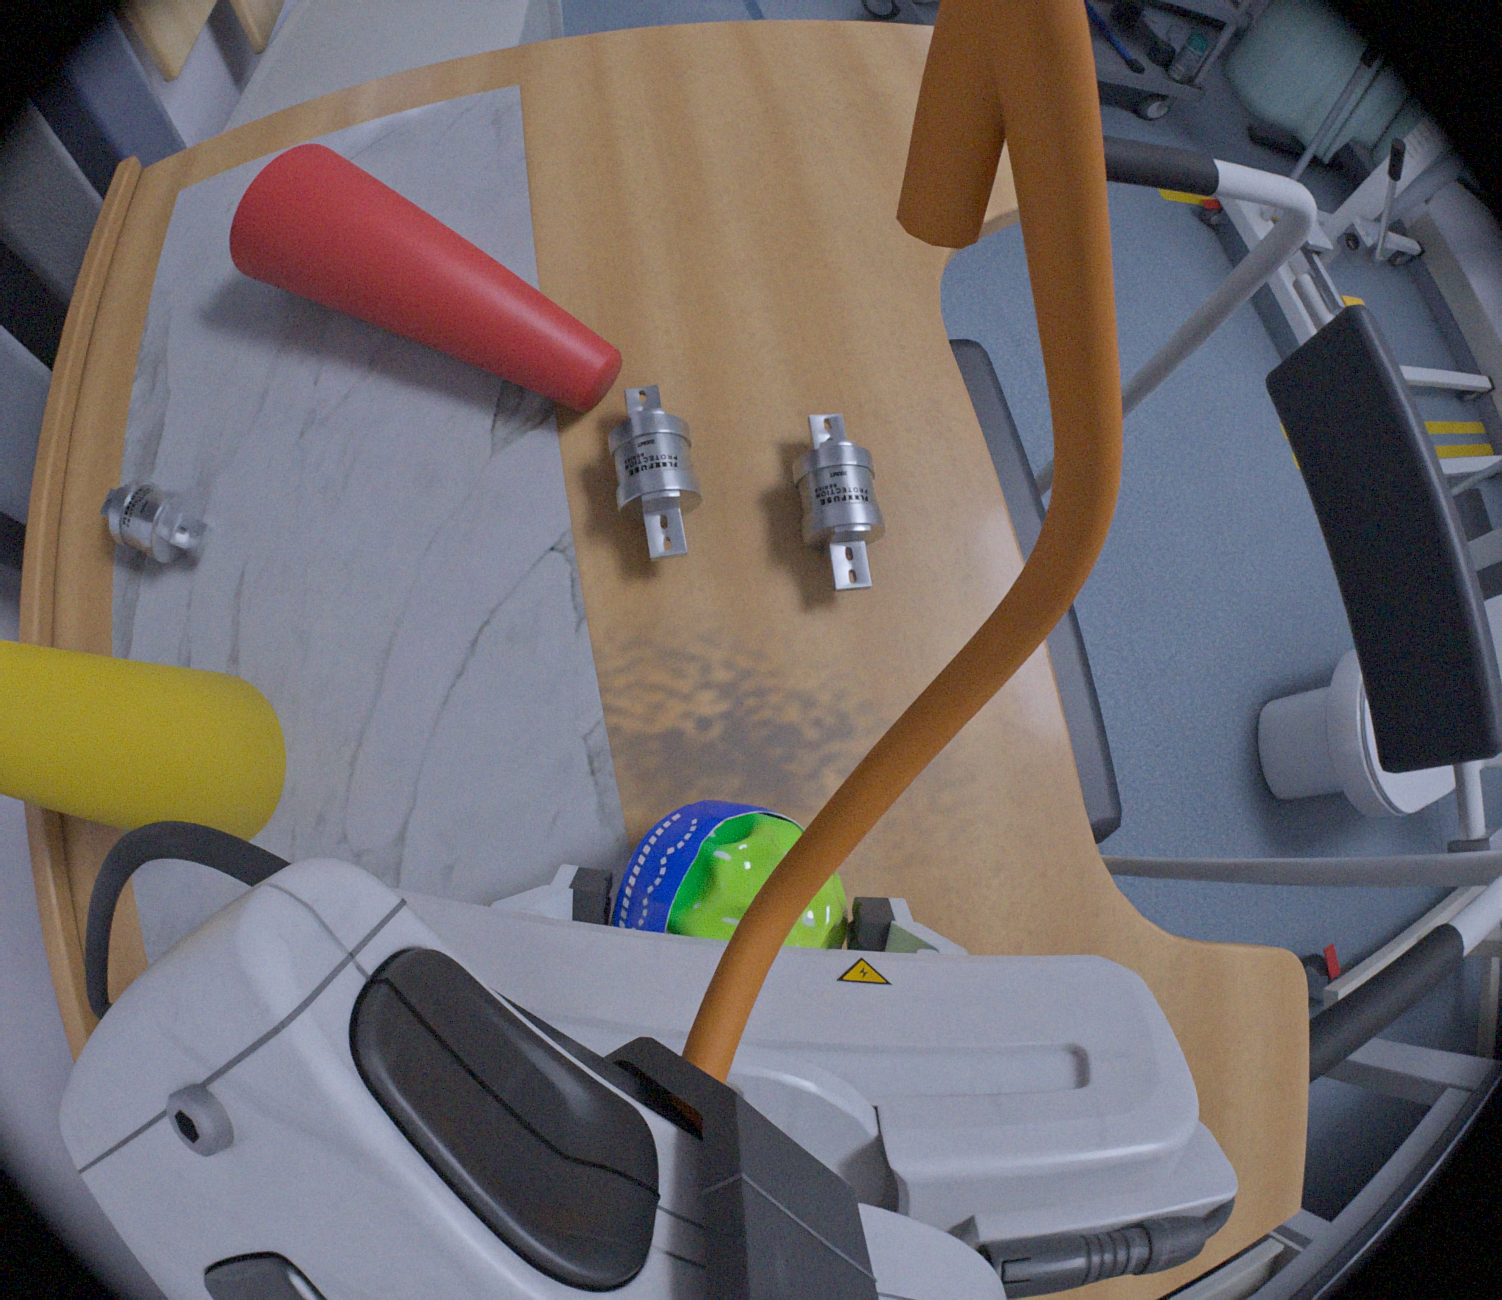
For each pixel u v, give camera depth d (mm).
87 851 245
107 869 97
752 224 320
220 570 272
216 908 246
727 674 278
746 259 315
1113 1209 101
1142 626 1357
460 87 336
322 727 263
